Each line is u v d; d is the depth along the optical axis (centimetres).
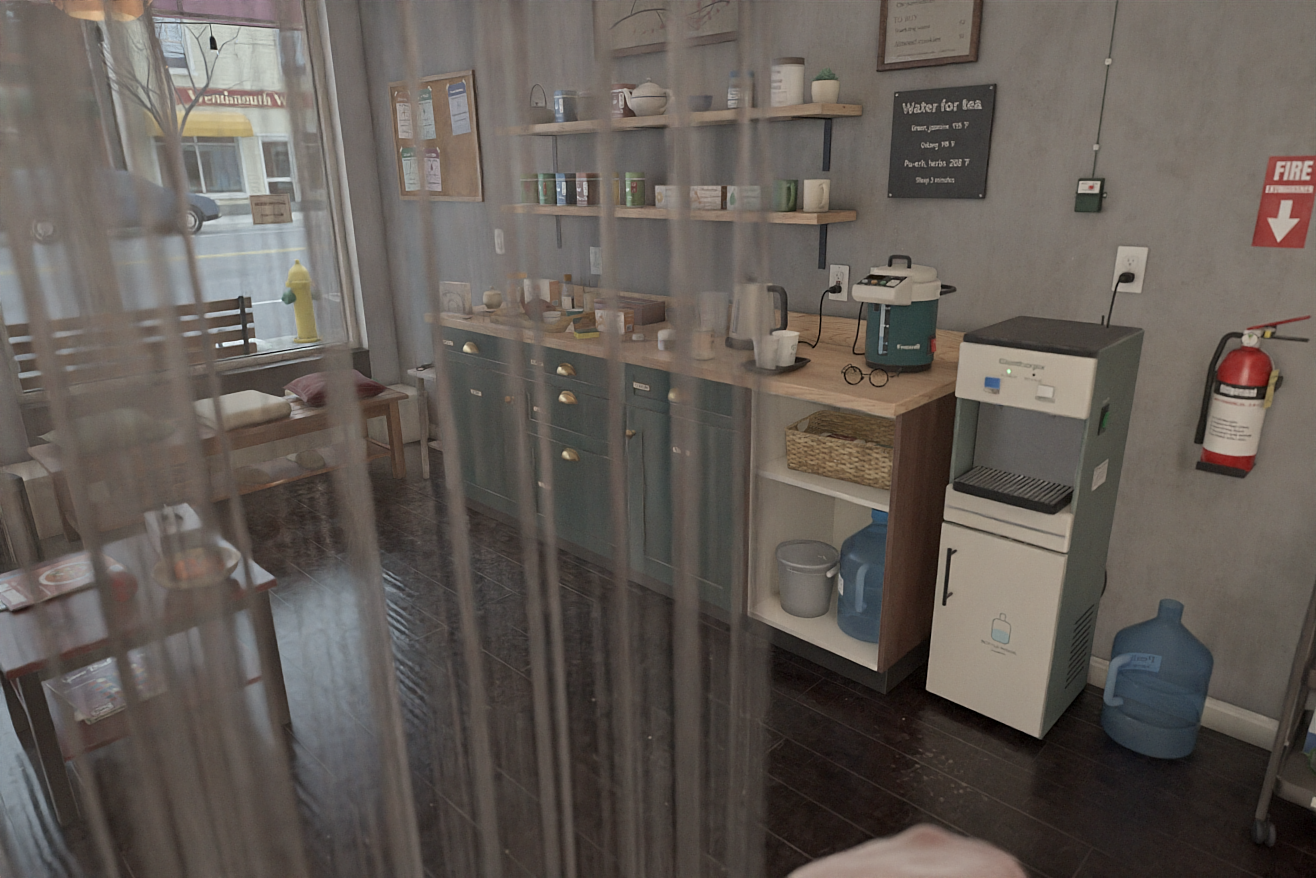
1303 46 183.6
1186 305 210.4
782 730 231.5
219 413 74.3
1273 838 187.3
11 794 213.3
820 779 212.8
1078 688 240.8
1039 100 222.9
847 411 283.8
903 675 252.5
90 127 65.1
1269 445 205.2
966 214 243.5
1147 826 195.8
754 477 98.7
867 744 225.3
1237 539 214.7
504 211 78.3
